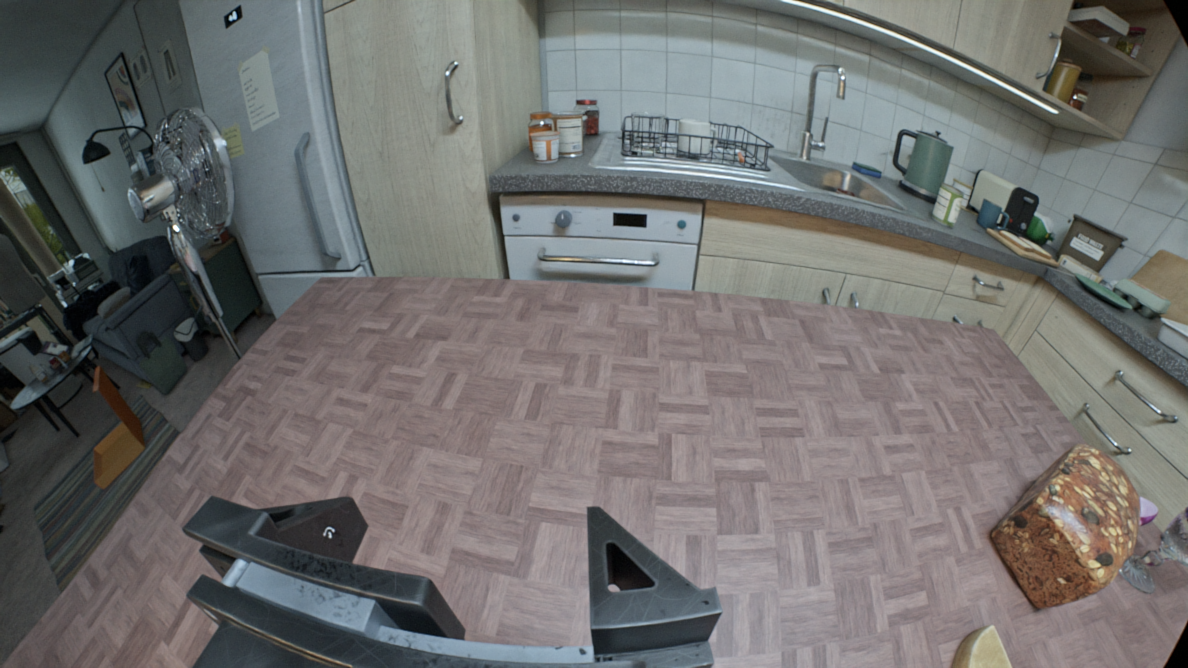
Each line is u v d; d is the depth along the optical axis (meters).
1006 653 0.137
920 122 0.858
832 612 0.247
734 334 0.603
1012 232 0.711
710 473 0.406
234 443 0.416
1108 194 0.441
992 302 0.684
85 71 0.835
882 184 0.899
